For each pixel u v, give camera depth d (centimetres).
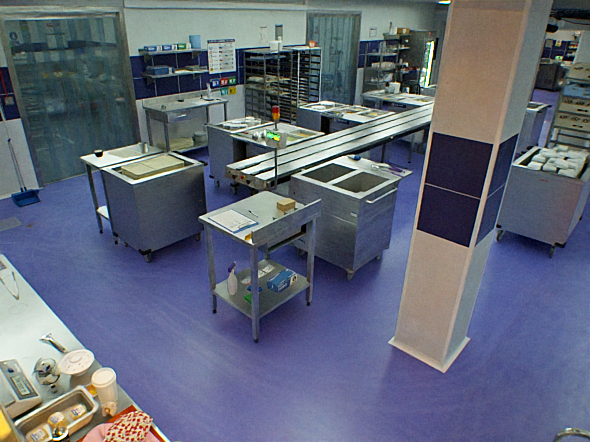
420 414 266.2
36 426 152.0
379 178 397.8
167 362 303.0
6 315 209.0
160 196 396.1
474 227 250.1
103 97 954.3
